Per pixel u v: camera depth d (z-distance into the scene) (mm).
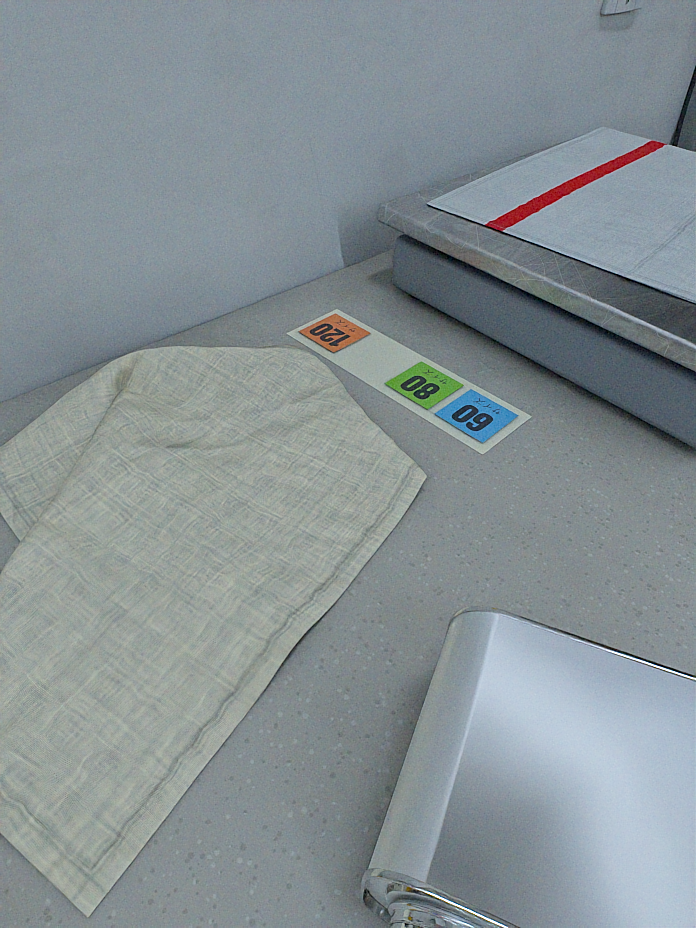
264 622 292
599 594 318
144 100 378
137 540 332
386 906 215
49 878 224
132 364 417
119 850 231
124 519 339
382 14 455
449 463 385
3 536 336
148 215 418
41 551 312
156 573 315
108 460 356
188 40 376
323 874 228
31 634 286
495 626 236
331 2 424
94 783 247
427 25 487
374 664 288
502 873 178
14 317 396
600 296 386
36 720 262
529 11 551
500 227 453
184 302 474
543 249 432
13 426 400
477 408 421
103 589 305
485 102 576
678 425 388
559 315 420
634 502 365
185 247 450
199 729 263
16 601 293
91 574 309
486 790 194
